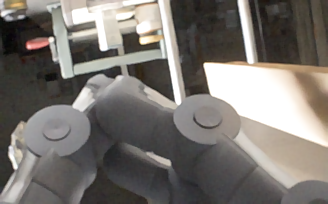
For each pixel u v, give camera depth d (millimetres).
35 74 7069
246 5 970
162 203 107
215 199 82
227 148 81
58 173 88
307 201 71
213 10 4249
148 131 89
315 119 365
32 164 90
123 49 4079
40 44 1358
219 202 81
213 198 83
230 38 5521
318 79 341
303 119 389
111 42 1159
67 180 89
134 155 108
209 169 81
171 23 933
